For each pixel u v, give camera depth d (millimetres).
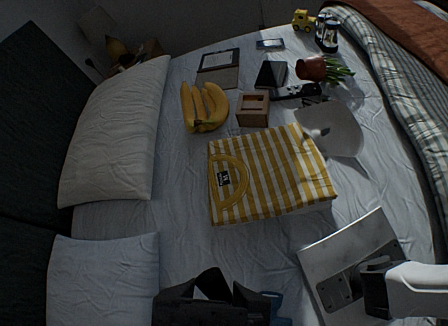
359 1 525
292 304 305
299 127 423
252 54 655
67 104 710
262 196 384
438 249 226
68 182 524
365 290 184
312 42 593
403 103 331
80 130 580
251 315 113
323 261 313
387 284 151
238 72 623
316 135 406
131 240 394
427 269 117
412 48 356
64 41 768
